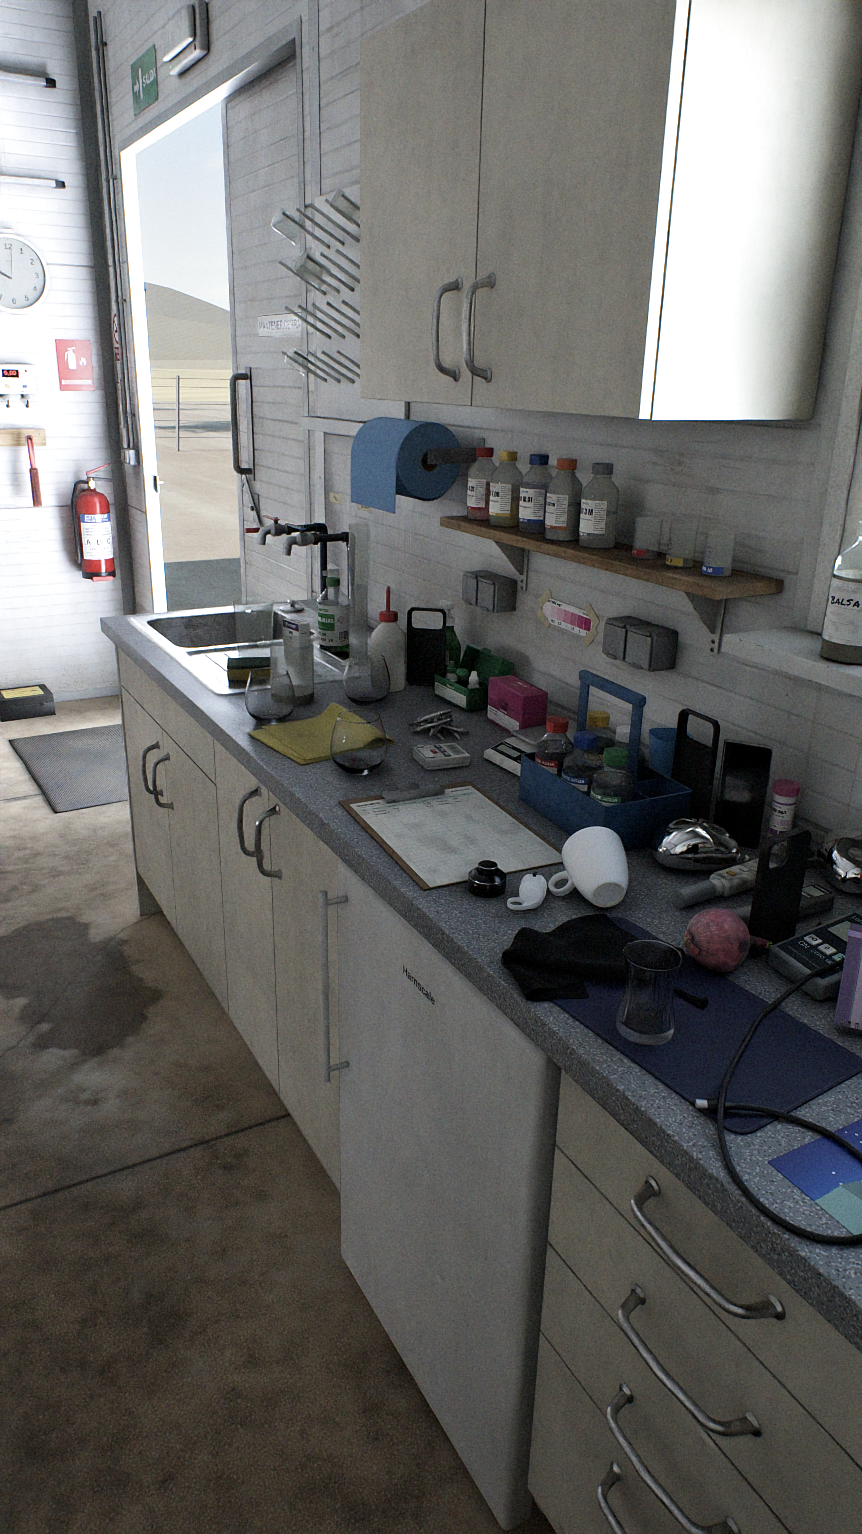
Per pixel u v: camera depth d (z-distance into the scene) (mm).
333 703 1996
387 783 1698
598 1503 1132
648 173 1195
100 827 3672
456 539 2283
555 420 1907
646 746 1834
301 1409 1636
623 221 1243
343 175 2477
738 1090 982
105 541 4722
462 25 1464
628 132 1212
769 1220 834
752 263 1277
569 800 1510
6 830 3632
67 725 4697
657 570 1549
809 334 1357
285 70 2825
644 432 1705
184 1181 2088
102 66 4007
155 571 4639
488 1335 1367
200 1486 1520
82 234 4424
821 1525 883
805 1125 937
